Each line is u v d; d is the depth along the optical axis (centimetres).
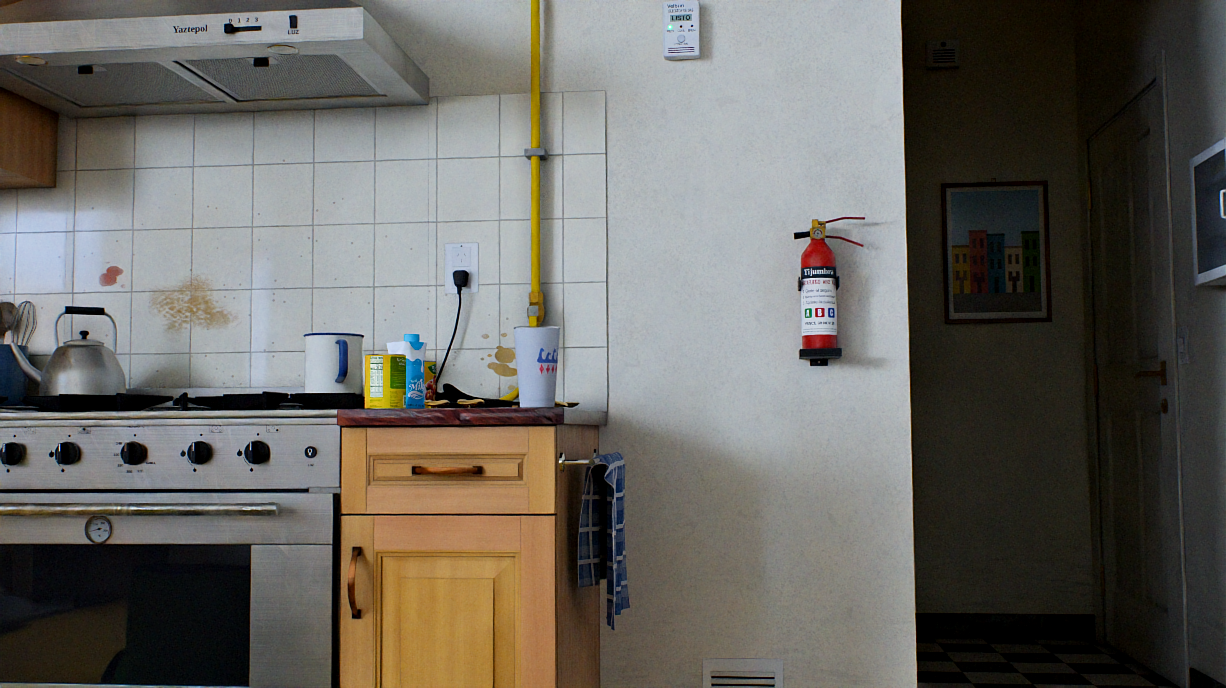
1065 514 511.0
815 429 278.2
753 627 276.7
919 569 516.0
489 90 292.1
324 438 228.3
